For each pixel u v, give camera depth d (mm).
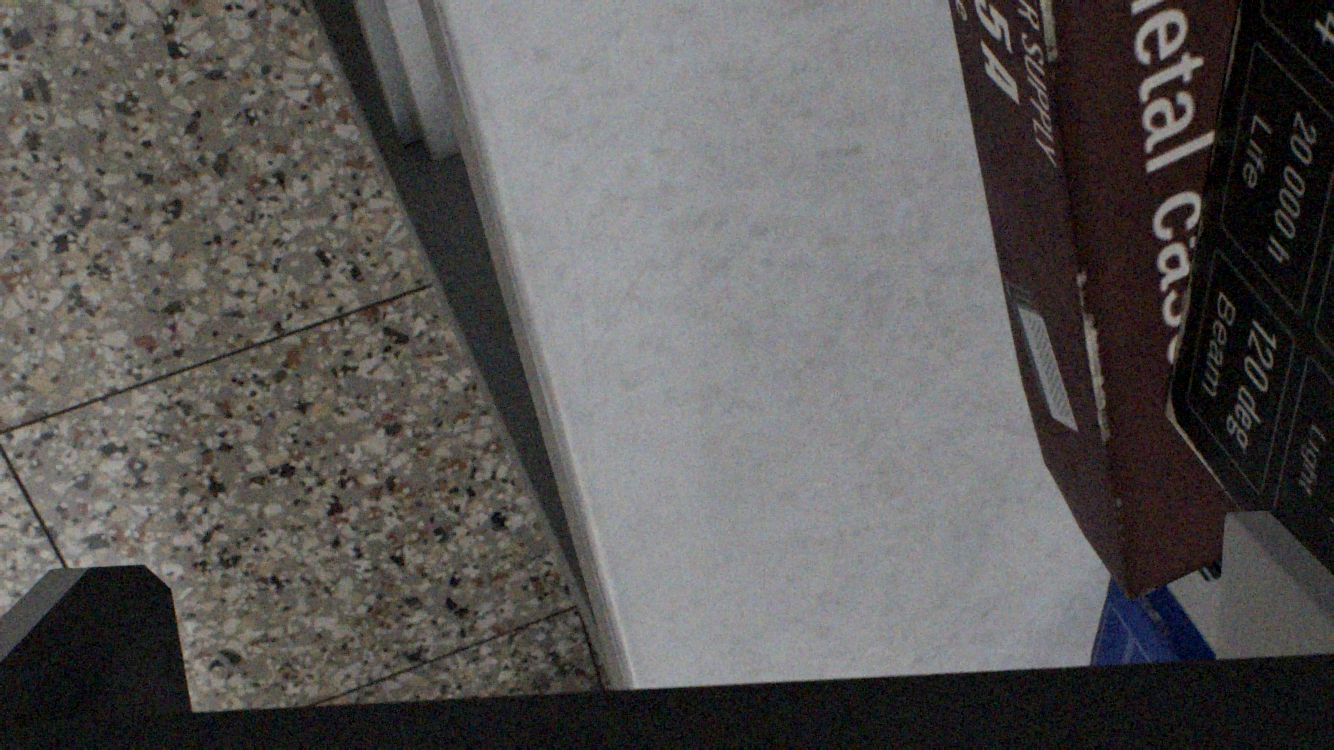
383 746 96
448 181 926
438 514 1388
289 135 1165
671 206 362
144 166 1144
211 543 1332
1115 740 95
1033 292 383
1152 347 370
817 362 399
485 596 1453
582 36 334
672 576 422
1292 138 319
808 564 435
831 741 95
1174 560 412
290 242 1210
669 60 343
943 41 361
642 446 396
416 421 1330
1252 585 159
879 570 445
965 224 390
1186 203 350
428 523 1390
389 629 1439
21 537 1274
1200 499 403
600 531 407
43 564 1294
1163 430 386
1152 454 389
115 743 97
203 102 1133
